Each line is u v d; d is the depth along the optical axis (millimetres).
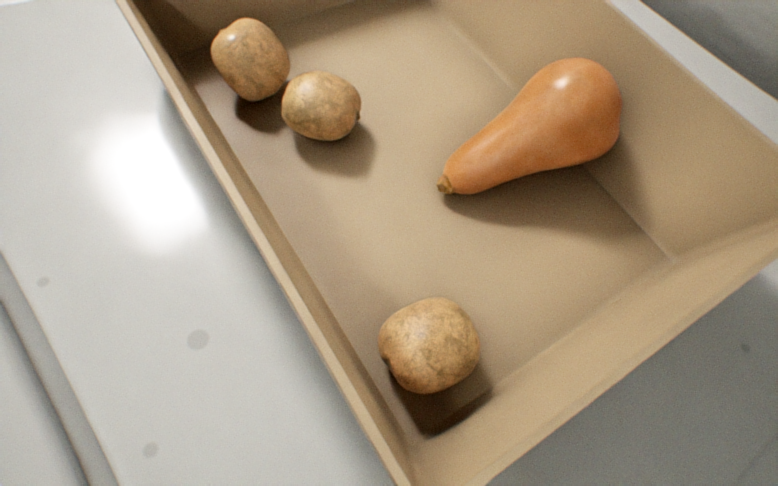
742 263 253
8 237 300
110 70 370
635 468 278
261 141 350
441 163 360
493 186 337
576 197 359
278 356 285
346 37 410
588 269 332
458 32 430
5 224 304
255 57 333
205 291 298
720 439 292
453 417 274
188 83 364
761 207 295
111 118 350
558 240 340
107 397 264
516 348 299
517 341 302
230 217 323
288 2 405
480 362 293
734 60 483
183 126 353
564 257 334
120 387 267
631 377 304
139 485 247
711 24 484
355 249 318
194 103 306
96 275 295
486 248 330
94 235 307
